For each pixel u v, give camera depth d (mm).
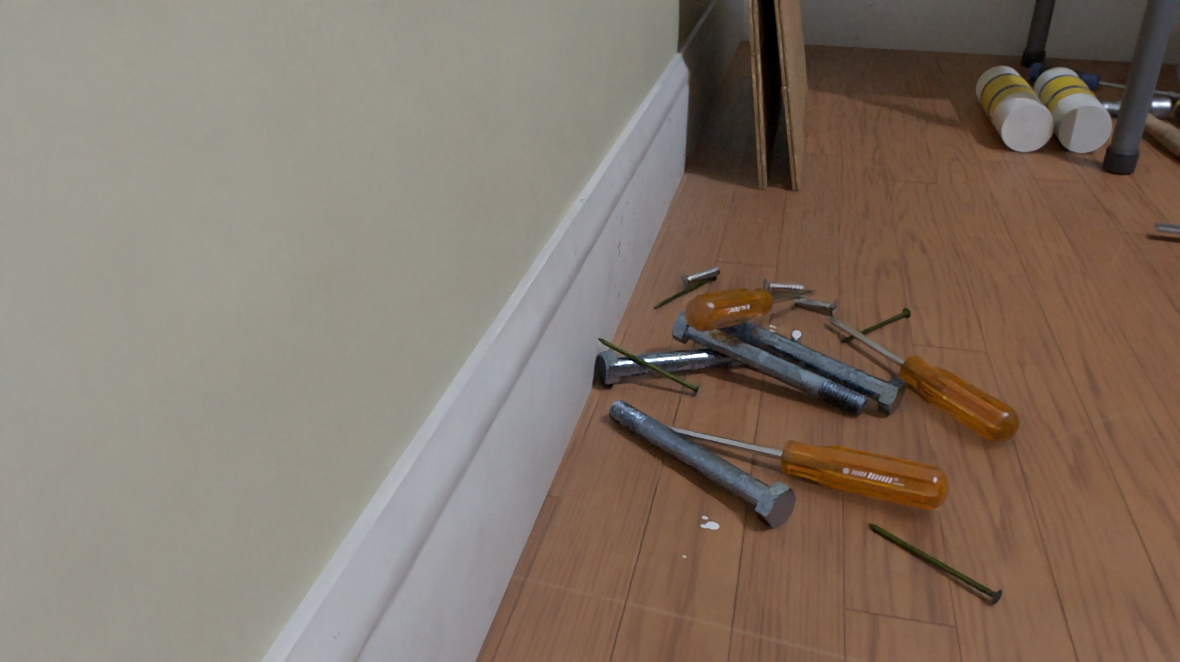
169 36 225
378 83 338
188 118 235
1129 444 661
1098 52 1750
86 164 203
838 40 1838
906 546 560
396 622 368
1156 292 879
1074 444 661
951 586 536
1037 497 608
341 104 312
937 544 567
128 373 223
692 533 574
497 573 508
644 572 543
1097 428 679
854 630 506
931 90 1543
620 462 636
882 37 1819
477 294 475
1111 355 773
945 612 518
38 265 193
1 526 191
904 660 488
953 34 1790
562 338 600
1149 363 762
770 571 545
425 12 372
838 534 574
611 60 738
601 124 727
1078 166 1204
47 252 195
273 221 279
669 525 580
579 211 655
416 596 387
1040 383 733
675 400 705
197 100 238
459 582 443
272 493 296
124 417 224
